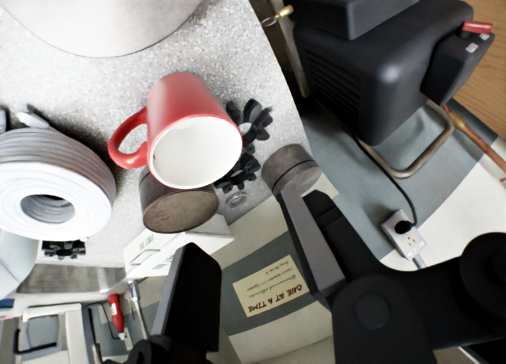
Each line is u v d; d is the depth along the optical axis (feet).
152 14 0.228
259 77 0.695
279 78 0.742
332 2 0.516
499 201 0.740
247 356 1.202
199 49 0.501
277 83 0.759
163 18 0.243
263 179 1.358
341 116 1.132
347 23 0.546
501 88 0.618
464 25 0.352
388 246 1.115
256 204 1.683
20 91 0.264
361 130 1.006
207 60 0.545
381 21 0.565
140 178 0.744
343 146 1.558
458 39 0.397
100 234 0.915
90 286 1.622
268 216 1.621
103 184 0.534
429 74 0.571
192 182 0.538
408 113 0.880
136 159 0.392
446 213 0.960
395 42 0.526
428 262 0.919
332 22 0.610
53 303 1.361
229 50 0.550
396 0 0.488
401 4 0.511
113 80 0.428
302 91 1.440
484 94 0.759
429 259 0.923
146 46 0.267
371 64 0.582
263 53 0.614
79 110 0.420
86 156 0.463
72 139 0.431
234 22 0.477
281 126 1.005
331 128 1.671
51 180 0.354
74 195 0.445
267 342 1.201
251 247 1.582
